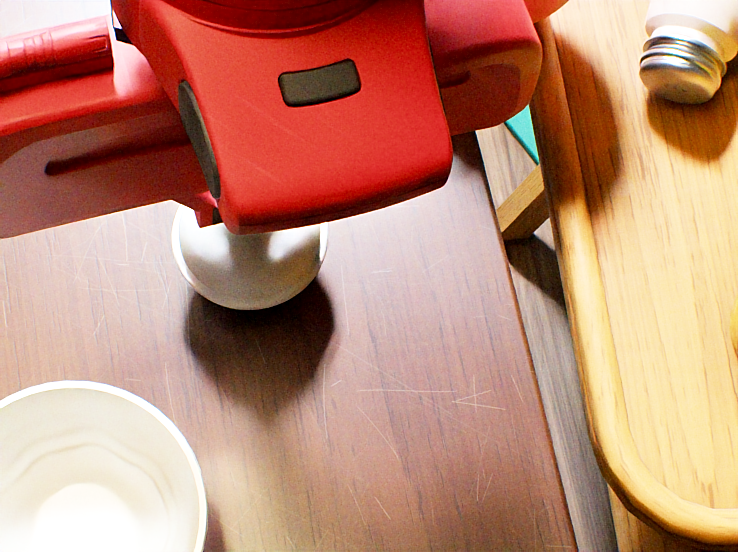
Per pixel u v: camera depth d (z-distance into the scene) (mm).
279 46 410
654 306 700
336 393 663
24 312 675
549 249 1495
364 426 658
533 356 1457
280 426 658
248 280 631
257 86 407
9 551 625
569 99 737
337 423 658
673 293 702
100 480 639
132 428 618
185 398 662
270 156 406
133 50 475
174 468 610
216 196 417
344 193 410
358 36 414
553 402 1442
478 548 640
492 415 660
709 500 669
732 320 687
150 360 668
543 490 648
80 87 468
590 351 681
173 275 681
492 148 1532
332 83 409
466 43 489
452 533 642
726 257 709
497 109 546
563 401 1442
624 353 692
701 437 679
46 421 621
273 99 408
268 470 651
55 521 634
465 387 664
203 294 645
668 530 658
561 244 704
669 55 703
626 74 742
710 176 723
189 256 638
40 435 625
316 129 408
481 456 654
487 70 516
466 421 659
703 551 1074
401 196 420
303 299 678
